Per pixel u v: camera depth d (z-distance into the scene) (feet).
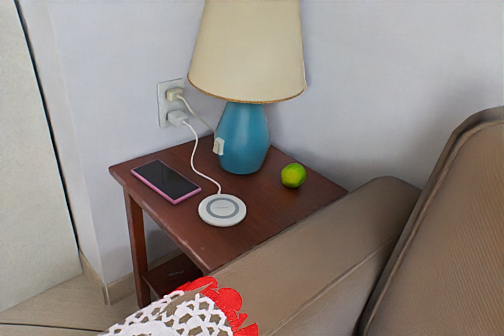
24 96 2.890
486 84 2.071
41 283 3.796
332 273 1.733
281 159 3.169
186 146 3.224
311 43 2.842
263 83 2.304
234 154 2.771
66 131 2.883
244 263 1.710
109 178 3.095
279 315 1.532
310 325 1.625
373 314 1.883
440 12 2.127
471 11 2.023
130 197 2.962
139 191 2.663
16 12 2.628
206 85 2.384
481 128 1.409
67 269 3.925
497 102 2.061
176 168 2.936
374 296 1.861
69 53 2.448
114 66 2.683
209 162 3.044
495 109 1.381
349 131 2.837
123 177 2.785
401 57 2.366
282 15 2.208
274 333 1.505
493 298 1.381
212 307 1.491
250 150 2.756
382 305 1.831
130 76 2.798
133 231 3.158
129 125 2.985
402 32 2.313
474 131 1.423
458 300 1.471
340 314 1.779
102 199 3.147
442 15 2.124
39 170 3.234
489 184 1.342
